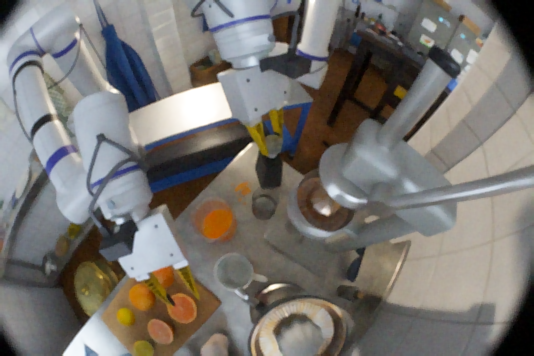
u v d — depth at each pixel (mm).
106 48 686
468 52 793
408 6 1276
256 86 270
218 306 374
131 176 222
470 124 220
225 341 301
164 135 867
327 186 192
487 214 142
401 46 863
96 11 451
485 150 190
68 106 706
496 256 83
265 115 1873
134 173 228
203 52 1394
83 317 858
